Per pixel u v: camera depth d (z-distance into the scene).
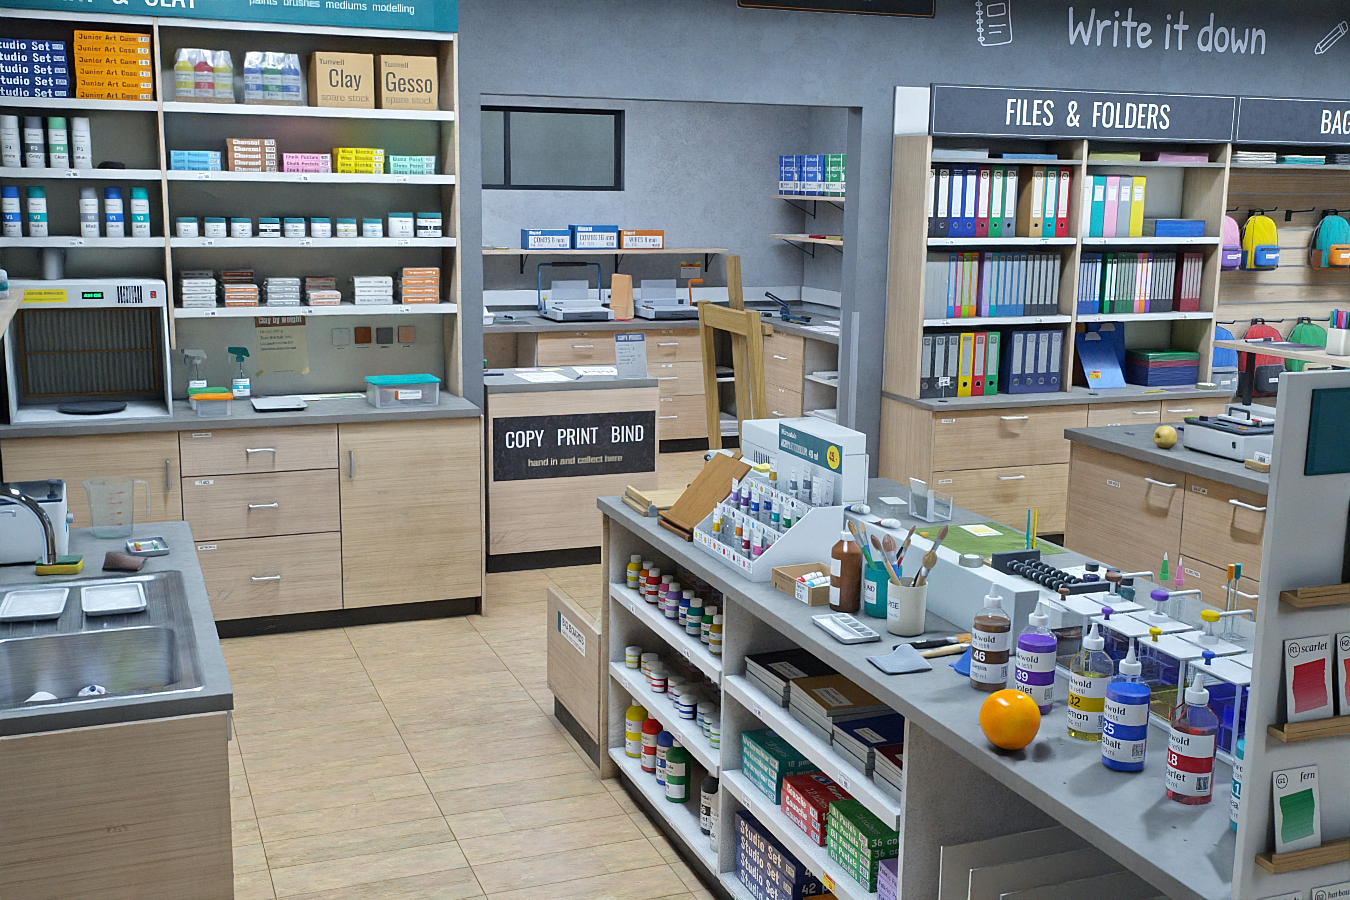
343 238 5.975
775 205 10.470
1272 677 1.879
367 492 5.892
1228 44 7.781
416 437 5.924
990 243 7.077
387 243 6.044
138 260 5.970
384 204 6.290
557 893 3.806
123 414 5.634
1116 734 2.376
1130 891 2.655
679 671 4.368
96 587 3.301
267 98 5.818
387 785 4.460
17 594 3.256
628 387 6.907
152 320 5.937
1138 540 5.365
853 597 3.227
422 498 5.980
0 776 2.547
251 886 3.823
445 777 4.525
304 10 5.749
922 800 2.799
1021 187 7.261
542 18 6.419
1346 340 5.122
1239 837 1.922
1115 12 7.488
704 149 10.194
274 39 6.006
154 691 2.675
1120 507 5.450
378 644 5.790
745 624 3.592
